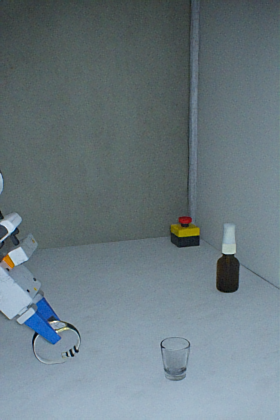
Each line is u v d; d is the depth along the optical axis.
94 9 1.887
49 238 2.083
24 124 1.934
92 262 1.568
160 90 2.033
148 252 1.650
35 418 0.863
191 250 1.664
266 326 1.163
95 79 1.956
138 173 2.105
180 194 2.180
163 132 2.084
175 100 2.060
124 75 1.980
